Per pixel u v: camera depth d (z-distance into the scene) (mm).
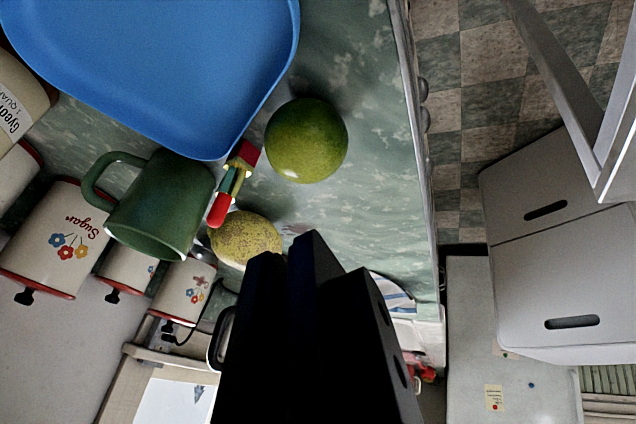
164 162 260
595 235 797
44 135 308
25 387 407
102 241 412
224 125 224
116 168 336
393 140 200
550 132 1097
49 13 165
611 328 664
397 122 186
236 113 209
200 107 213
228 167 227
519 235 1047
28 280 316
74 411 469
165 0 146
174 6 149
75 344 489
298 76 174
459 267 1919
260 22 147
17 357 404
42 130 299
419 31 913
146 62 186
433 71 1020
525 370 1427
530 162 1123
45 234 344
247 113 200
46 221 351
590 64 834
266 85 175
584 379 1708
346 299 51
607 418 1568
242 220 313
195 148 238
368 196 266
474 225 1801
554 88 273
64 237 357
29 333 425
